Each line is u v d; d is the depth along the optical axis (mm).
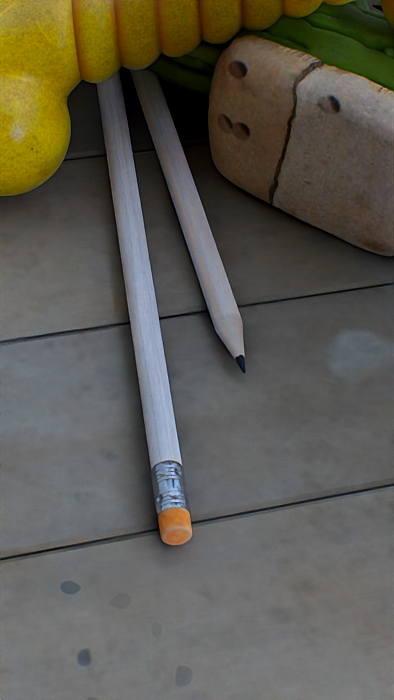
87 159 418
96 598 327
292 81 383
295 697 317
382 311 393
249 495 350
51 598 325
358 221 396
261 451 358
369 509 351
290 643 325
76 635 320
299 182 399
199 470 353
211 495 348
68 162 416
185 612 327
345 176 389
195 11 381
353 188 390
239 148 403
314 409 369
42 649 317
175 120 432
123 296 386
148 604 327
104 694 312
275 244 404
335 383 375
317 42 402
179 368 372
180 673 317
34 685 312
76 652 318
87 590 328
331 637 327
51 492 344
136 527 340
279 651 324
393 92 382
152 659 319
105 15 380
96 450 353
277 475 354
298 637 326
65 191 408
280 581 335
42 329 375
